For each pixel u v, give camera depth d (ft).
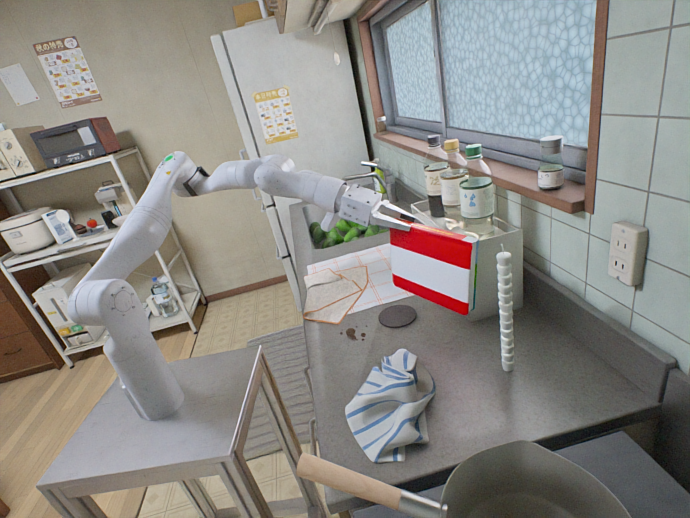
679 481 1.928
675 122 1.508
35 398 7.914
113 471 2.389
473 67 3.324
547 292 2.599
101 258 2.593
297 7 4.358
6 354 8.317
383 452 1.978
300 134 6.740
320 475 1.458
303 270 4.304
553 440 1.893
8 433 7.076
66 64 7.567
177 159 3.181
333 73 6.424
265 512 2.678
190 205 9.042
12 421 7.381
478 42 3.144
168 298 8.668
